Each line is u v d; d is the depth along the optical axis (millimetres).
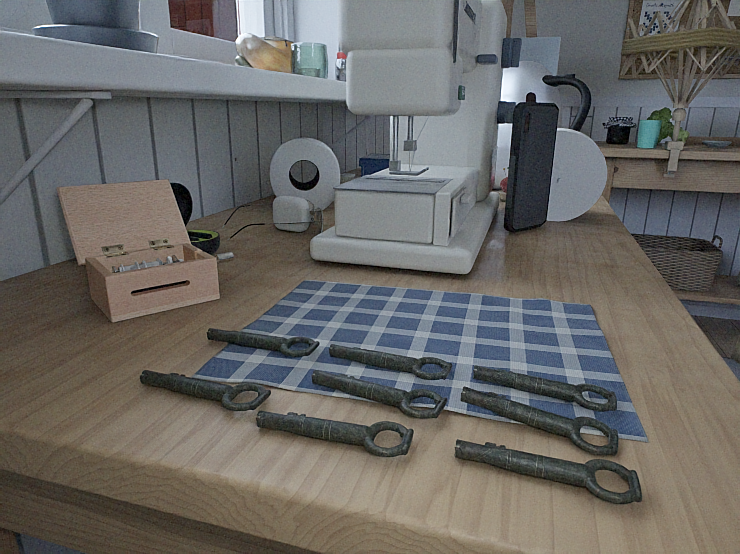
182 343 367
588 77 2312
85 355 348
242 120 911
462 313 425
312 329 391
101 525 356
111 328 390
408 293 469
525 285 496
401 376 324
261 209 852
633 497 216
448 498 223
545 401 297
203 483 238
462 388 308
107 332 383
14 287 476
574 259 584
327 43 1305
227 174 882
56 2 452
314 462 245
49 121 552
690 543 201
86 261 434
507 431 270
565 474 228
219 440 260
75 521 363
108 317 406
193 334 381
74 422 274
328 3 1277
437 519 212
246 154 934
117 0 463
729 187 1861
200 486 239
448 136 735
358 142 1515
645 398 303
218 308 431
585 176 753
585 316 420
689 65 1769
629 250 625
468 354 353
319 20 1294
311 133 1194
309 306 436
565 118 2386
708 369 338
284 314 418
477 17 636
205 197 829
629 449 257
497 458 238
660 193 2360
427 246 515
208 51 1046
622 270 546
